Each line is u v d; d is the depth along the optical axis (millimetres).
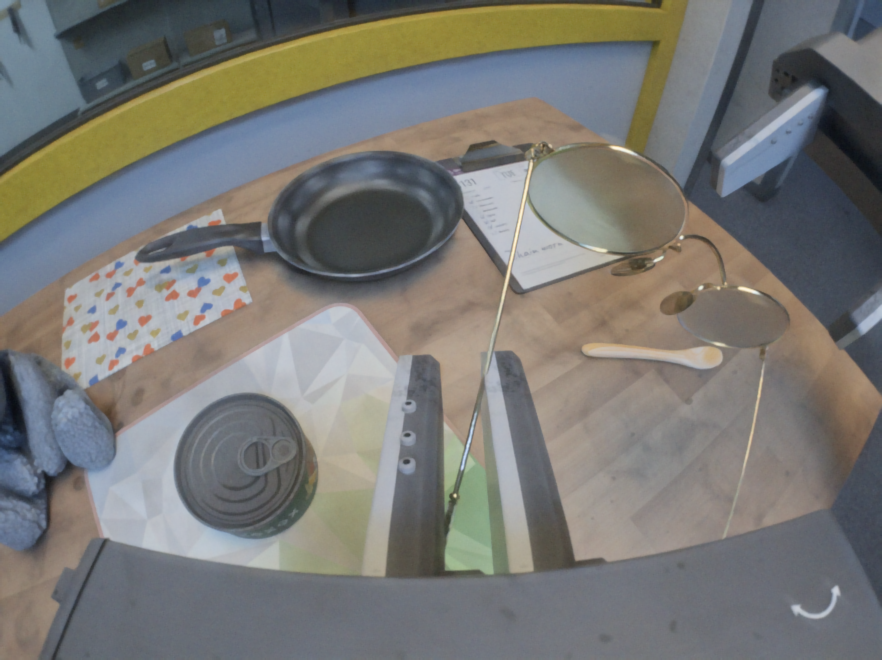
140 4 2399
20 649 181
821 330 382
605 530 278
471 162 512
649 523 279
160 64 2695
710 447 311
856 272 1594
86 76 2500
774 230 1726
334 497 291
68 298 403
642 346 369
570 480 301
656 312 392
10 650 177
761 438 313
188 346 367
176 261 431
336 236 443
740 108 1708
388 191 486
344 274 364
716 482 293
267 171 627
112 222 520
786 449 304
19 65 2028
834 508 956
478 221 456
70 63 2356
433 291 404
